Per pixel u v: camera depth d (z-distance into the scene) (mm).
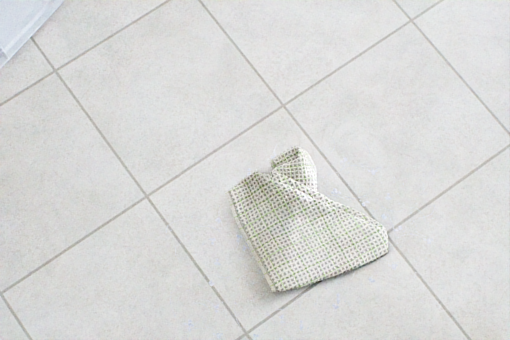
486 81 1376
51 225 1302
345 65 1381
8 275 1280
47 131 1344
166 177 1325
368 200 1318
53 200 1313
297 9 1409
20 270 1282
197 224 1305
